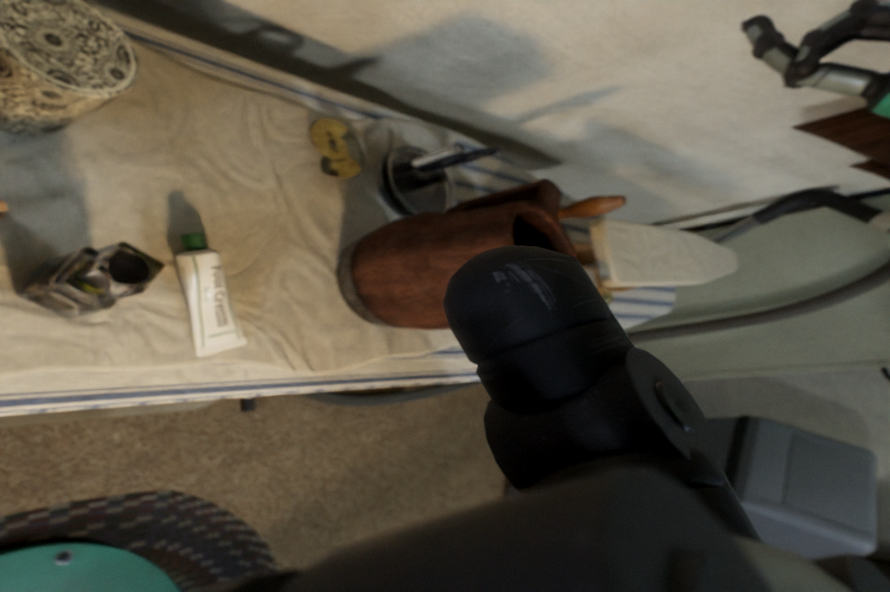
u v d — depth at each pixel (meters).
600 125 1.102
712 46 0.879
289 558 1.604
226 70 0.627
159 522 1.408
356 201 0.707
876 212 1.541
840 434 2.303
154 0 0.693
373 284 0.623
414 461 1.944
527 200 0.602
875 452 2.250
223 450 1.538
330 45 0.793
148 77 0.569
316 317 0.638
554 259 0.087
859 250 1.688
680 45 0.868
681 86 0.986
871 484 1.872
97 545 1.274
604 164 1.299
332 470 1.736
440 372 0.746
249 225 0.606
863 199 1.691
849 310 1.692
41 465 1.285
